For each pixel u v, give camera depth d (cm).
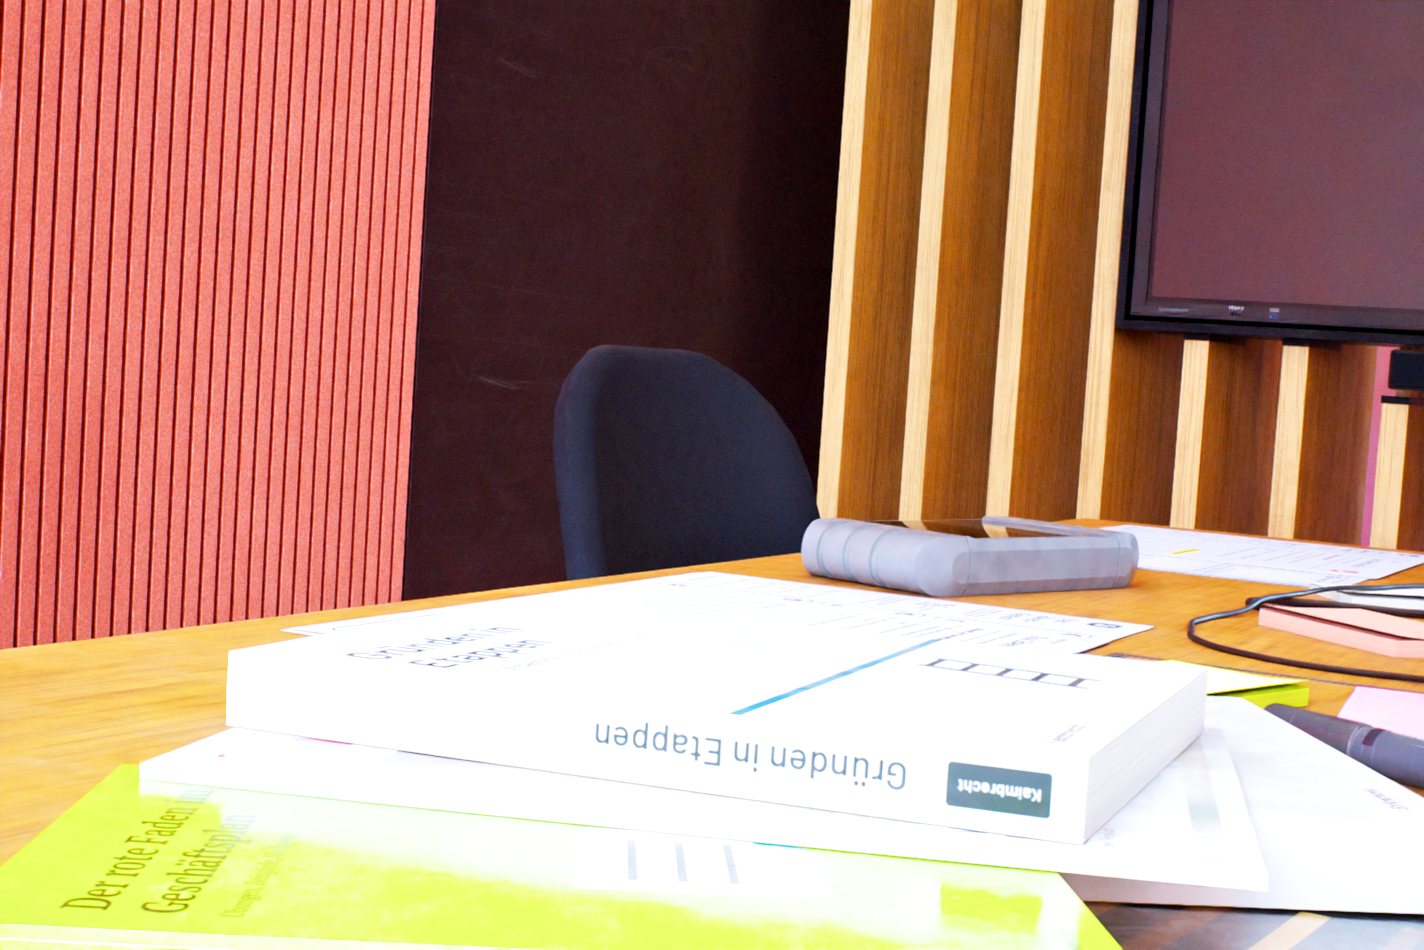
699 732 53.0
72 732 71.0
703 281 341.2
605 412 186.1
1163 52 327.0
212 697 79.3
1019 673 63.0
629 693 55.1
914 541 129.6
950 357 357.7
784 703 54.9
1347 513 355.6
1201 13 324.3
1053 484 362.9
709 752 52.9
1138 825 52.0
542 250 299.3
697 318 340.6
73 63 218.5
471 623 67.5
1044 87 341.9
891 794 51.1
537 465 303.2
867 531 132.9
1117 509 344.9
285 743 56.5
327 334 259.1
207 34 235.7
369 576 270.8
